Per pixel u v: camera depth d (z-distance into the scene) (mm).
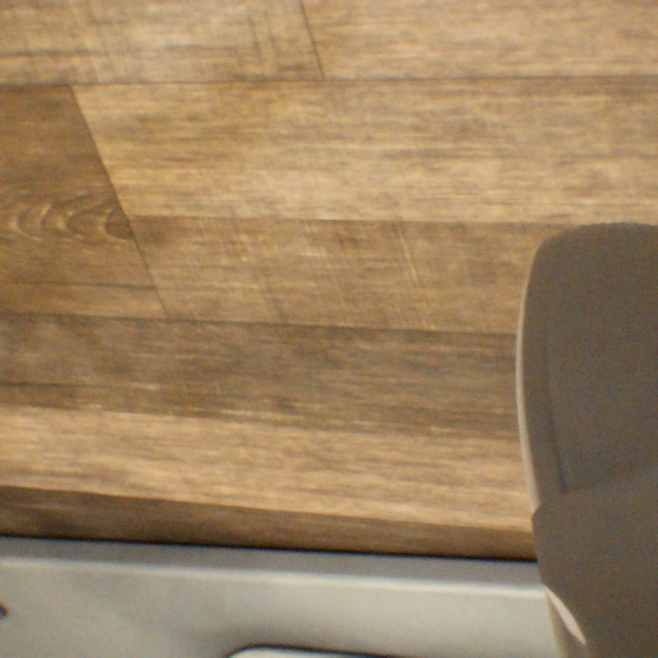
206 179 950
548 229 899
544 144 859
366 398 1044
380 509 1120
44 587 1266
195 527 1202
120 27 889
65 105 942
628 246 97
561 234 103
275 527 1172
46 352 1109
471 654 1156
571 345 89
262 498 1152
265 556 1180
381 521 1130
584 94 829
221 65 887
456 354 991
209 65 889
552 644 1118
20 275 1061
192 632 1247
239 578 1179
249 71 884
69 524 1250
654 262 94
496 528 1097
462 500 1087
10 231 1033
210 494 1167
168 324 1051
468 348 984
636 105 824
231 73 889
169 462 1155
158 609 1238
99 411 1138
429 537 1126
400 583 1127
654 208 867
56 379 1127
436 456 1063
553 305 94
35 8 898
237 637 1233
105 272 1034
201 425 1114
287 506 1150
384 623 1161
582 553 75
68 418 1154
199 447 1132
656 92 815
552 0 796
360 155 902
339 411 1061
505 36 819
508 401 1006
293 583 1161
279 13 851
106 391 1119
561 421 84
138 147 948
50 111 949
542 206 889
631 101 823
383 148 894
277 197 943
